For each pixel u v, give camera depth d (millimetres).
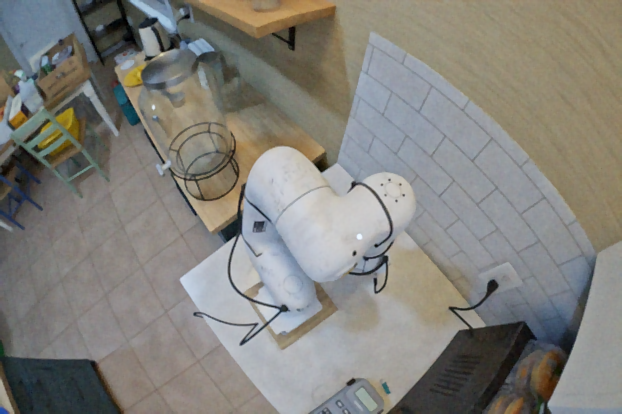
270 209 290
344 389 572
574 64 178
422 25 360
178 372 1341
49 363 843
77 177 1901
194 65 458
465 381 416
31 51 1870
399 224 274
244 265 735
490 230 493
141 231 1718
